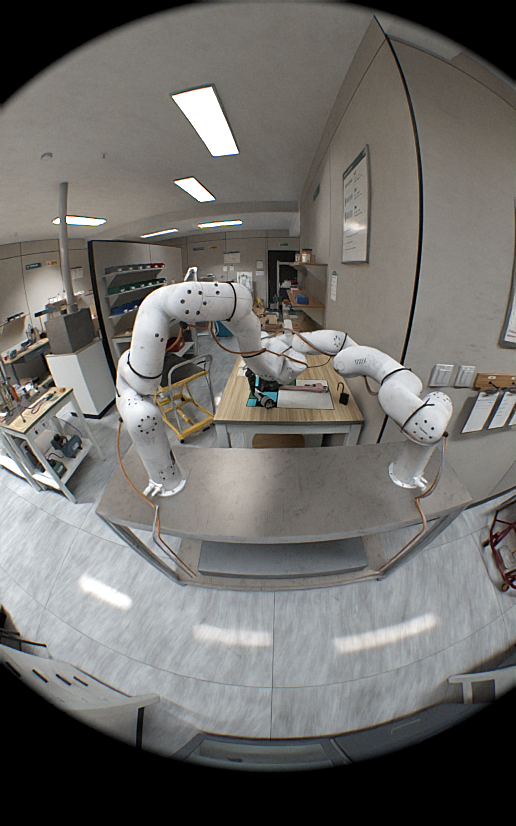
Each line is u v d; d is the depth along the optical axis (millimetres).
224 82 533
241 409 1047
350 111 599
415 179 408
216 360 3873
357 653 564
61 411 2415
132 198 2343
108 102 390
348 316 1231
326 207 1506
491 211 380
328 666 521
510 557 678
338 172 1060
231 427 1010
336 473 682
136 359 443
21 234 1654
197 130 1060
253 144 1450
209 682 423
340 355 646
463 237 454
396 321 693
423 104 223
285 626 765
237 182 2494
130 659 429
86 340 2102
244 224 5684
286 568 910
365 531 514
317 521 536
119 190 1916
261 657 595
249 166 1979
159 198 2655
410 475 586
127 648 489
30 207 1150
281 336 938
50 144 460
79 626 480
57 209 1624
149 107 616
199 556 1024
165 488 592
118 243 2209
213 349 4368
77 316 1906
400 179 480
